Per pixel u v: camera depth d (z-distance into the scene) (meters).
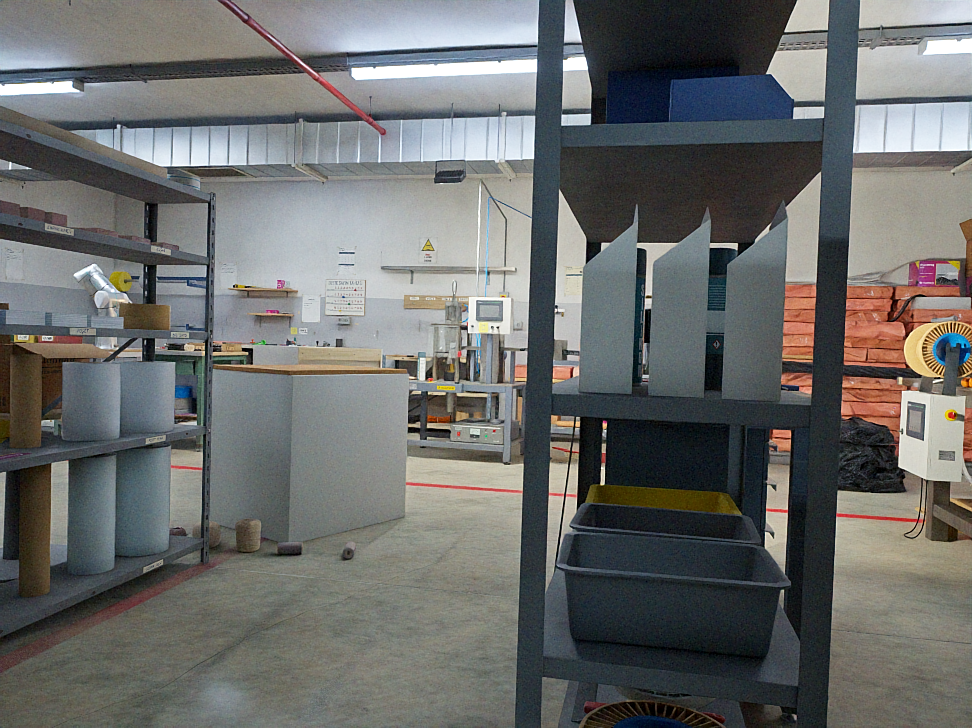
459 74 4.487
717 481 2.497
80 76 4.920
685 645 1.044
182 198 2.908
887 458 5.104
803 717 0.946
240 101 5.525
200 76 4.844
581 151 1.011
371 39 4.317
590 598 1.059
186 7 3.975
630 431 2.552
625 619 1.054
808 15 3.835
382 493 3.797
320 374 3.458
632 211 1.435
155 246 2.641
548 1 0.991
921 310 6.076
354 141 5.672
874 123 4.928
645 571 1.228
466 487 4.810
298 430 3.344
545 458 1.006
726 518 1.433
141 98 5.529
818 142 0.933
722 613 1.029
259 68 4.670
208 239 3.000
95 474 2.523
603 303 1.051
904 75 4.604
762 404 0.950
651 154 1.015
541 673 1.014
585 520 1.416
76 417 2.478
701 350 1.016
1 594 2.311
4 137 2.075
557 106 0.992
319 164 5.766
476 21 4.032
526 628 1.017
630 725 1.203
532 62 4.328
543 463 1.007
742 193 1.243
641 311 1.272
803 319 6.739
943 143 4.846
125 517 2.744
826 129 0.924
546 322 1.001
